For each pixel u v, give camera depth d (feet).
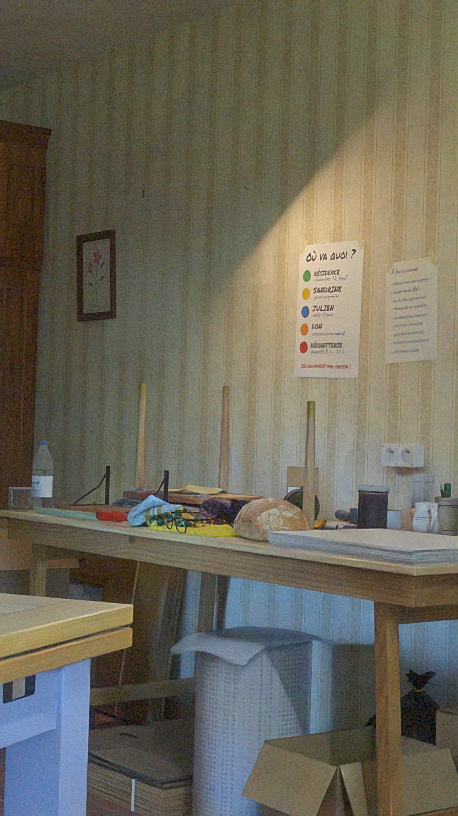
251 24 14.979
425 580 9.243
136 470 14.322
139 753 12.519
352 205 13.588
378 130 13.323
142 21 15.975
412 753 10.309
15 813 5.978
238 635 11.467
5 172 17.892
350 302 13.561
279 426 14.387
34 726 5.734
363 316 13.412
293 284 14.275
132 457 16.589
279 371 14.414
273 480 14.438
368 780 9.951
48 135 18.189
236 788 11.011
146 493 13.981
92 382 17.372
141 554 11.785
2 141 17.844
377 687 9.550
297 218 14.256
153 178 16.412
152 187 16.423
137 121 16.728
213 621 15.197
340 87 13.784
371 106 13.413
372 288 13.322
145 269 16.489
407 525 12.845
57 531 12.922
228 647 10.978
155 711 15.346
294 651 11.125
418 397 12.782
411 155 12.952
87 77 17.696
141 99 16.672
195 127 15.756
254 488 14.689
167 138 16.202
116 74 17.141
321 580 9.924
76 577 16.815
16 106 19.199
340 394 13.644
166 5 15.343
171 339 16.010
